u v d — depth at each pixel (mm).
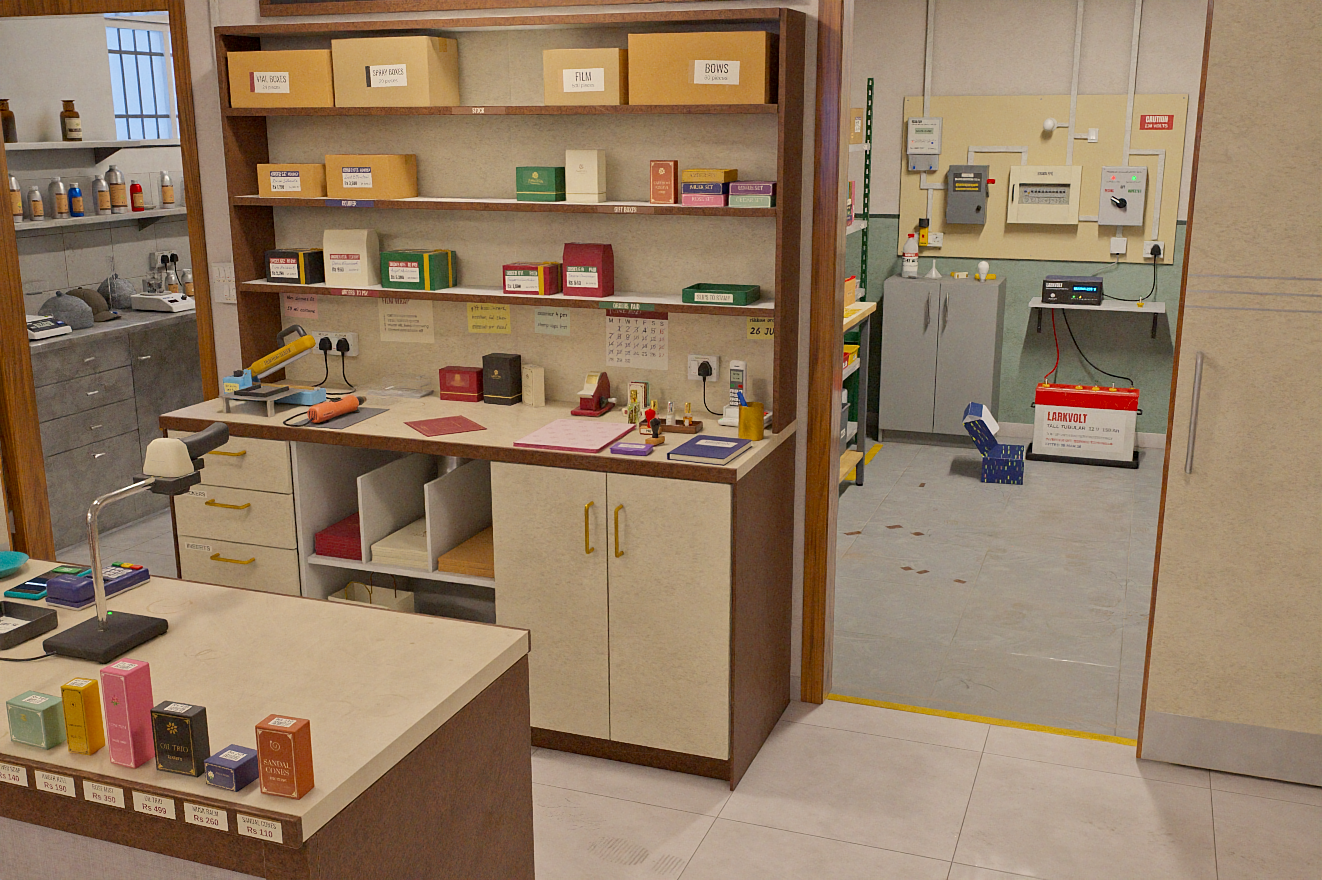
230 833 1647
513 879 2220
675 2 3665
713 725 3461
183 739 1701
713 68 3468
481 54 3895
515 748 2184
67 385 5326
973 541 5546
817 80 3577
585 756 3695
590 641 3535
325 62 3876
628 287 3902
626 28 3720
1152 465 6736
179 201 6679
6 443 4965
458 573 3708
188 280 6323
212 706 1916
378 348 4263
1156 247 6780
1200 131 3226
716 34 3445
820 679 3993
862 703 4016
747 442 3458
